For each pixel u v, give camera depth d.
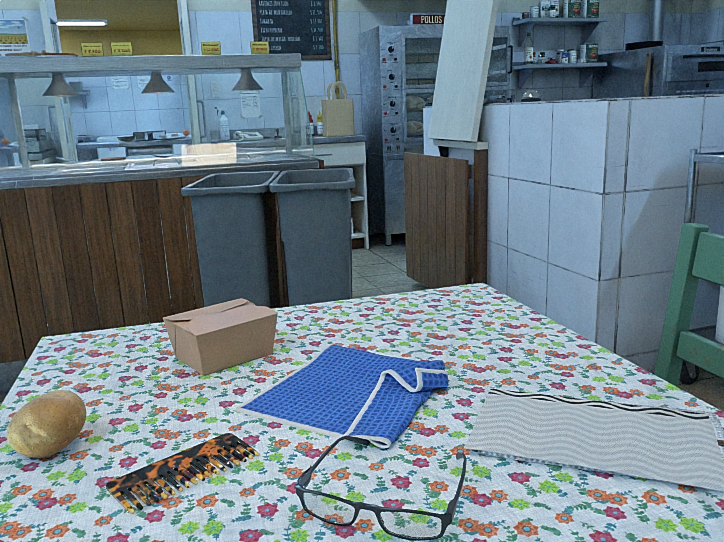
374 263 4.578
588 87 5.970
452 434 0.680
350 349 0.905
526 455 0.619
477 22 3.011
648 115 2.270
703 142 2.372
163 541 0.527
